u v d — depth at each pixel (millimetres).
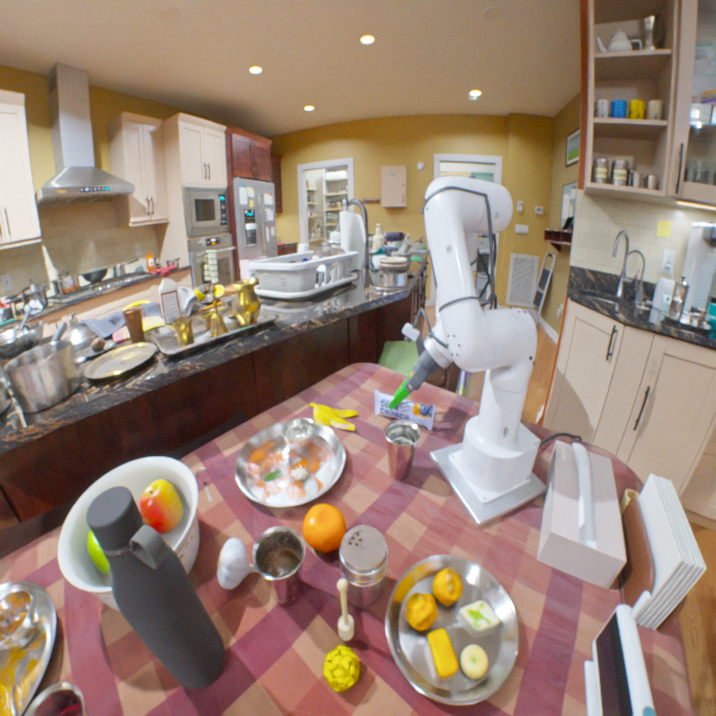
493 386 452
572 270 1490
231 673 261
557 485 412
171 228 2904
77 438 639
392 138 4178
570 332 1336
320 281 1198
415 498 506
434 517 466
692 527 925
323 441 656
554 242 2967
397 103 3546
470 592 341
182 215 2796
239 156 3340
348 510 491
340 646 283
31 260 1708
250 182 3563
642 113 876
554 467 454
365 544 335
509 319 399
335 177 6135
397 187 4256
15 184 1333
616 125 972
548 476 492
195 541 373
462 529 438
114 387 526
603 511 348
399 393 659
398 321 1784
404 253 1677
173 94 2580
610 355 1051
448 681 250
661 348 861
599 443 1132
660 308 1027
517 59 2079
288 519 474
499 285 4339
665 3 676
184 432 901
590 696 194
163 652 200
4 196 1273
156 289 2566
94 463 684
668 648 199
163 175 2673
